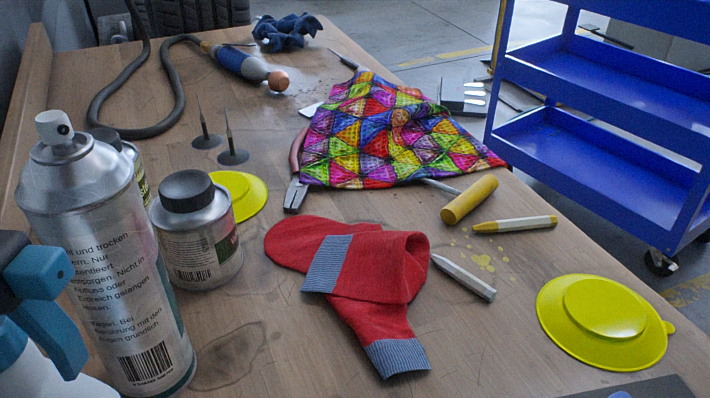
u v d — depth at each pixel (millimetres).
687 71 1680
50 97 827
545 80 1681
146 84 864
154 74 897
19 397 221
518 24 3625
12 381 216
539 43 1917
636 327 427
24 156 610
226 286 492
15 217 522
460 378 410
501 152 1964
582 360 420
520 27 3574
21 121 639
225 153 680
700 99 1673
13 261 174
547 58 1963
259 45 1006
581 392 365
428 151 678
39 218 278
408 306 470
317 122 725
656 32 2744
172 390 394
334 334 445
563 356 425
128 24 2445
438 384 405
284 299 478
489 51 3220
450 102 2502
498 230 547
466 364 420
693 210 1430
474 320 456
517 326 451
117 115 775
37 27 923
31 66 778
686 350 429
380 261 485
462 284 491
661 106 1636
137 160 539
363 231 533
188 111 784
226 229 469
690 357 423
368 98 736
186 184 455
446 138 704
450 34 3473
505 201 595
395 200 599
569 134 2126
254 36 1034
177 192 445
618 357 416
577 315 438
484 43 3332
